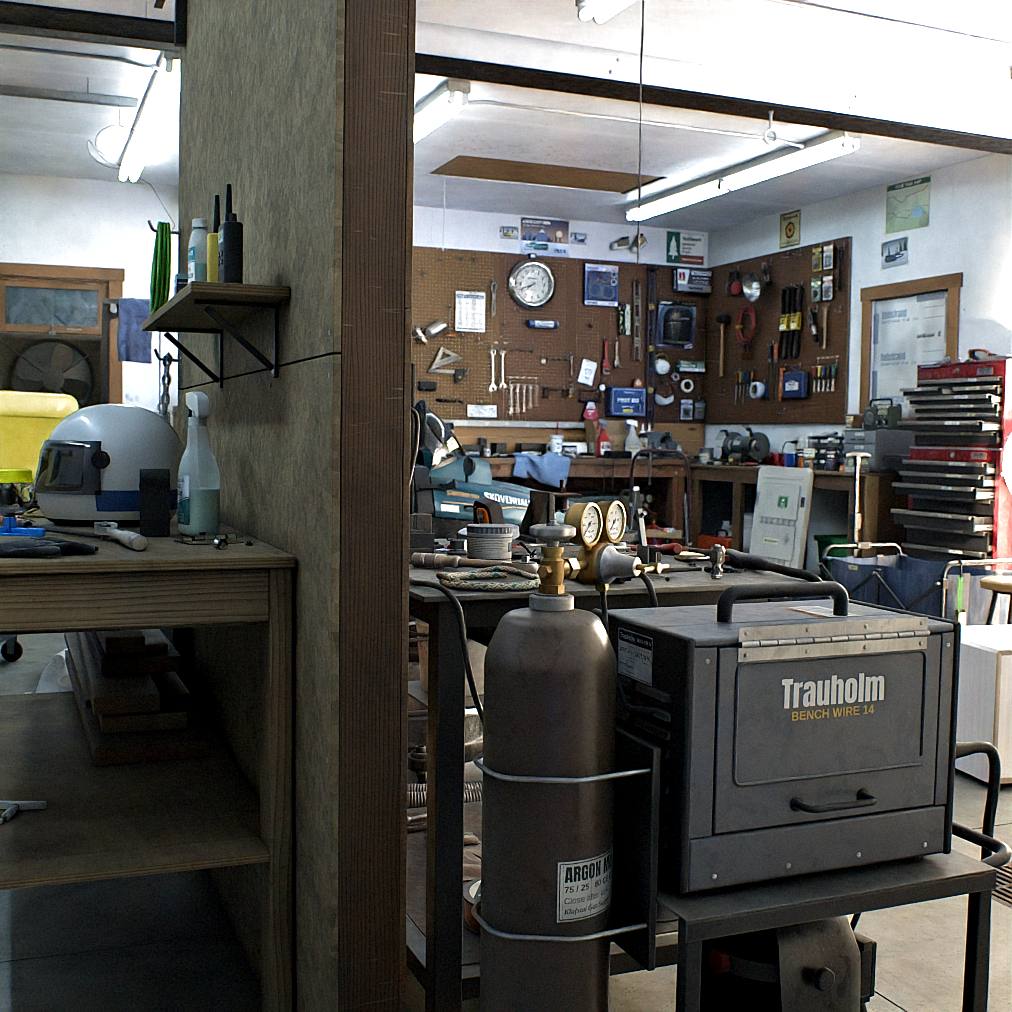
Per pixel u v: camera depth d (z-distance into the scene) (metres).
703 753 1.571
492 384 8.867
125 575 1.919
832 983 1.690
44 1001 2.315
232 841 2.083
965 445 6.329
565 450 8.732
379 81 1.779
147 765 2.547
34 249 7.695
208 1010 2.298
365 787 1.837
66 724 2.886
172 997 2.348
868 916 2.806
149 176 7.696
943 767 1.725
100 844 2.051
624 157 7.019
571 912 1.570
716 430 9.452
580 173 7.489
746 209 8.547
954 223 7.014
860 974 1.775
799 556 7.341
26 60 5.259
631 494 7.888
